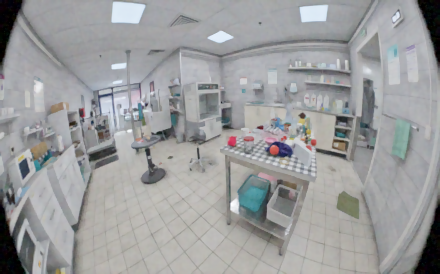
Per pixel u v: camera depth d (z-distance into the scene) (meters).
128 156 2.872
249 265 0.769
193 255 0.881
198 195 1.671
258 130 1.130
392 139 0.413
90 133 2.993
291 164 0.679
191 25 2.091
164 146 3.509
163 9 1.426
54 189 0.447
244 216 1.026
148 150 1.955
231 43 3.333
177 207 1.446
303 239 0.846
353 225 0.664
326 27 1.524
